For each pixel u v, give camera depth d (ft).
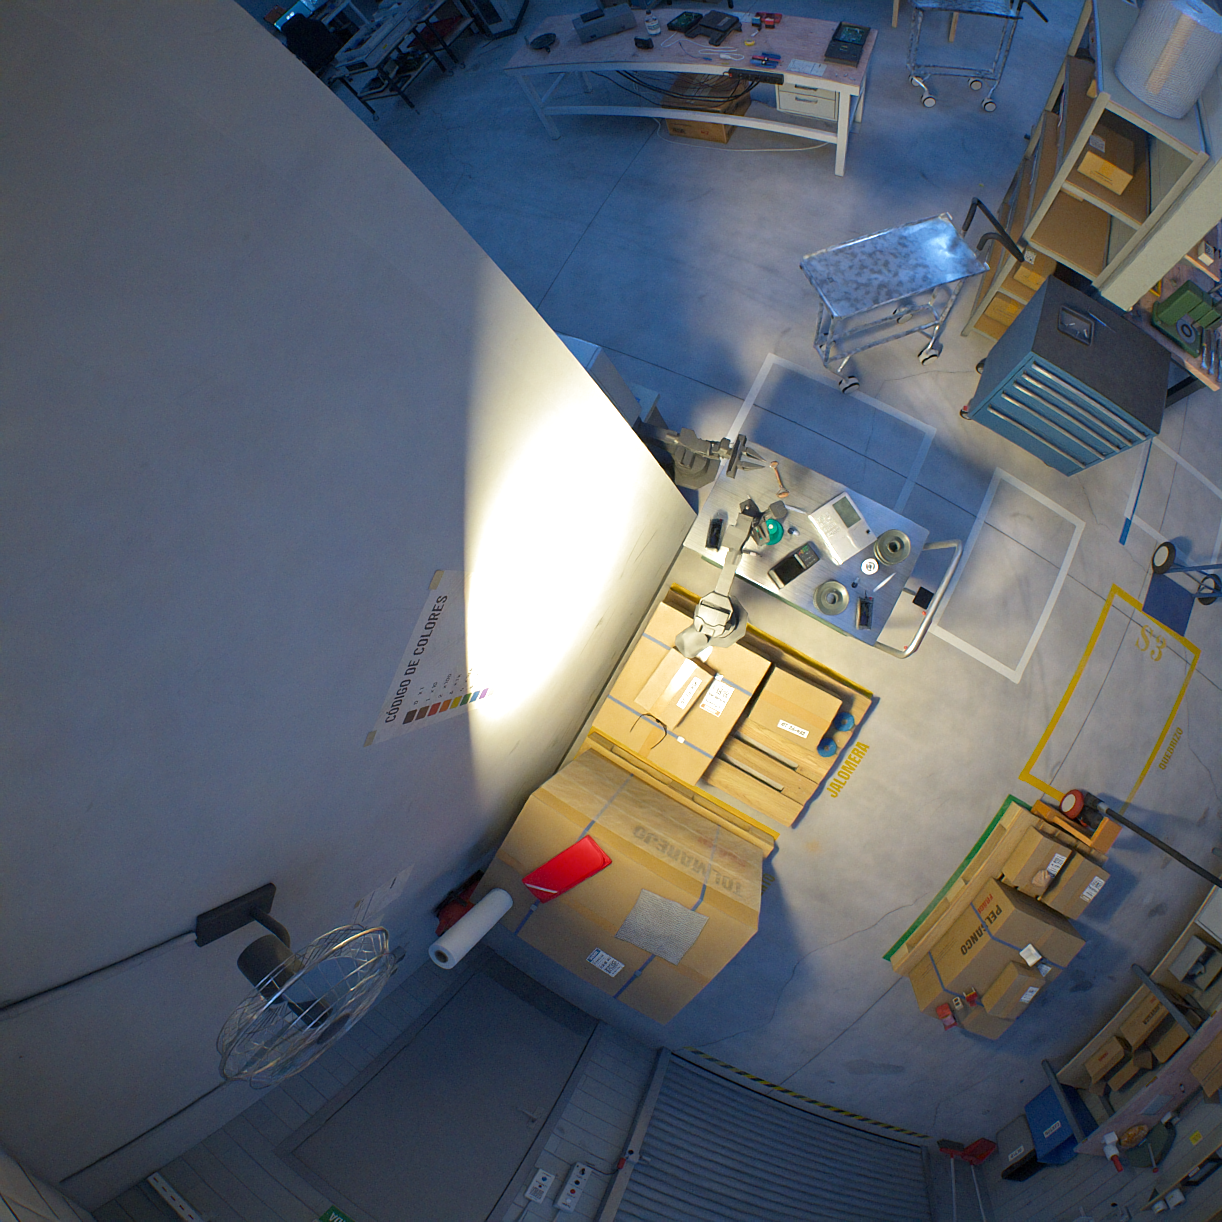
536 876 6.419
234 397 1.395
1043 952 5.085
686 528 8.635
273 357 1.448
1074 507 6.832
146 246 0.881
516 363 2.633
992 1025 5.154
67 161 0.557
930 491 7.807
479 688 4.395
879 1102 6.792
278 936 2.521
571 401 3.342
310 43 11.843
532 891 6.421
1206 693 5.484
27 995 1.030
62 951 1.262
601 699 9.524
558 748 8.635
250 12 10.913
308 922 3.505
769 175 8.879
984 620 7.386
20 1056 0.896
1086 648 6.638
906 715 7.755
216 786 2.048
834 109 6.744
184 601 1.558
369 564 2.436
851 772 7.990
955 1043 6.500
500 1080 6.648
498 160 11.212
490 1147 5.148
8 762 0.998
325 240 1.355
